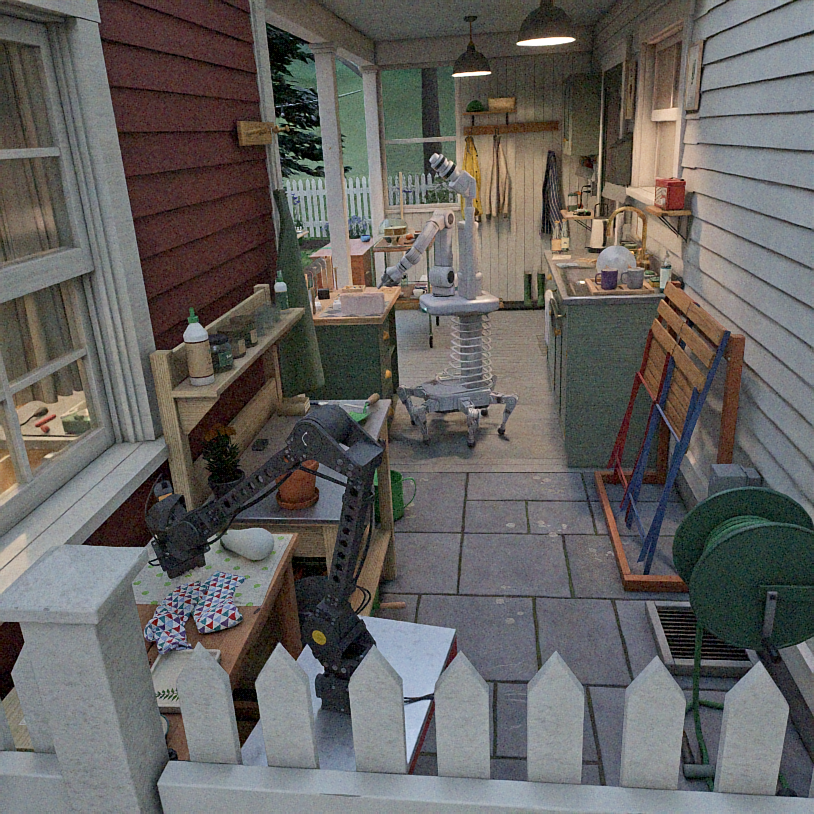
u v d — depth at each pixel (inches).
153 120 76.12
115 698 32.91
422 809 34.48
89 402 71.15
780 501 73.05
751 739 32.62
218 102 94.54
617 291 138.97
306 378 116.75
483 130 271.59
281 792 35.21
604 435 147.21
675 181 127.57
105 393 72.23
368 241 320.85
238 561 67.94
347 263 216.36
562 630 102.23
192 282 85.91
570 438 148.32
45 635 31.73
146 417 73.53
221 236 95.02
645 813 33.01
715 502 73.93
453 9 204.48
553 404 185.08
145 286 74.06
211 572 66.44
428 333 256.96
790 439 85.49
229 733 36.27
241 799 35.69
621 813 33.12
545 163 273.76
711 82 115.89
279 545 70.22
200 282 88.13
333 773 35.99
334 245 214.91
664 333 121.84
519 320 267.23
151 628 56.96
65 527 58.66
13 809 37.94
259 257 109.84
